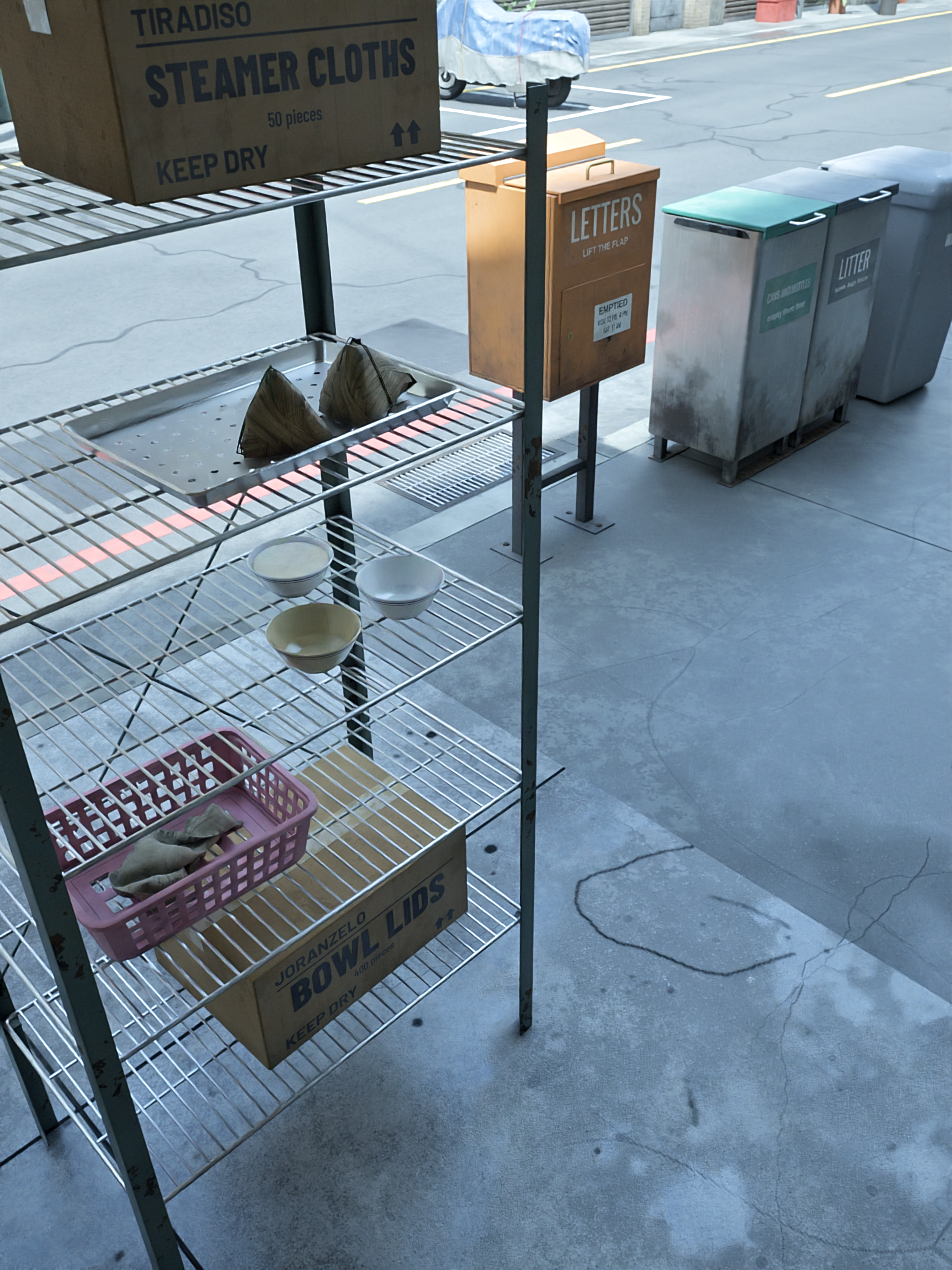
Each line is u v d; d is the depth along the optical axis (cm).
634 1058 196.8
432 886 175.2
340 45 105.7
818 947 216.6
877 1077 192.8
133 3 92.2
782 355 371.6
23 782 104.5
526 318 128.8
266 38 100.8
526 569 147.6
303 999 160.9
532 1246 169.8
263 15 99.8
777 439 391.9
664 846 240.3
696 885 230.7
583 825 246.2
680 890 229.7
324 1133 185.9
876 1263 166.7
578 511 362.8
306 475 121.8
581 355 305.7
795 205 354.8
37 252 87.3
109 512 116.7
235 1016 162.4
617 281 304.4
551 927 222.1
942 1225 171.3
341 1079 194.4
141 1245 171.0
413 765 264.3
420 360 494.8
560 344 297.9
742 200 361.9
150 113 96.8
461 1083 193.3
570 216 281.8
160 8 93.8
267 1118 155.8
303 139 107.2
